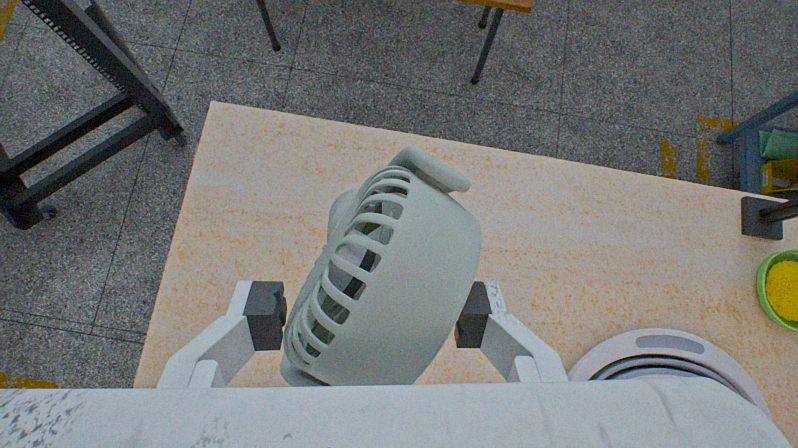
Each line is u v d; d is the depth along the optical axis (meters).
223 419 0.101
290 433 0.099
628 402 0.110
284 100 1.605
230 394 0.107
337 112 1.606
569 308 0.640
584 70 1.696
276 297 0.147
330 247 0.161
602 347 0.599
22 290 1.421
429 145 0.680
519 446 0.100
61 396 0.103
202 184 0.649
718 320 0.647
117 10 1.646
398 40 1.680
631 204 0.678
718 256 0.668
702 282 0.658
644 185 0.685
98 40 1.069
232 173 0.655
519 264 0.649
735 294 0.657
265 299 0.142
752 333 0.646
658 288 0.653
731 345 0.641
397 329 0.130
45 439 0.095
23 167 1.414
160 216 1.495
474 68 1.672
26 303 1.413
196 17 1.657
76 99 1.565
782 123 1.697
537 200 0.671
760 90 1.722
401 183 0.143
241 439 0.098
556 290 0.644
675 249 0.667
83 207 1.487
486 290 0.152
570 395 0.111
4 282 1.423
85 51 1.104
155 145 1.545
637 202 0.679
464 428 0.103
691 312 0.648
